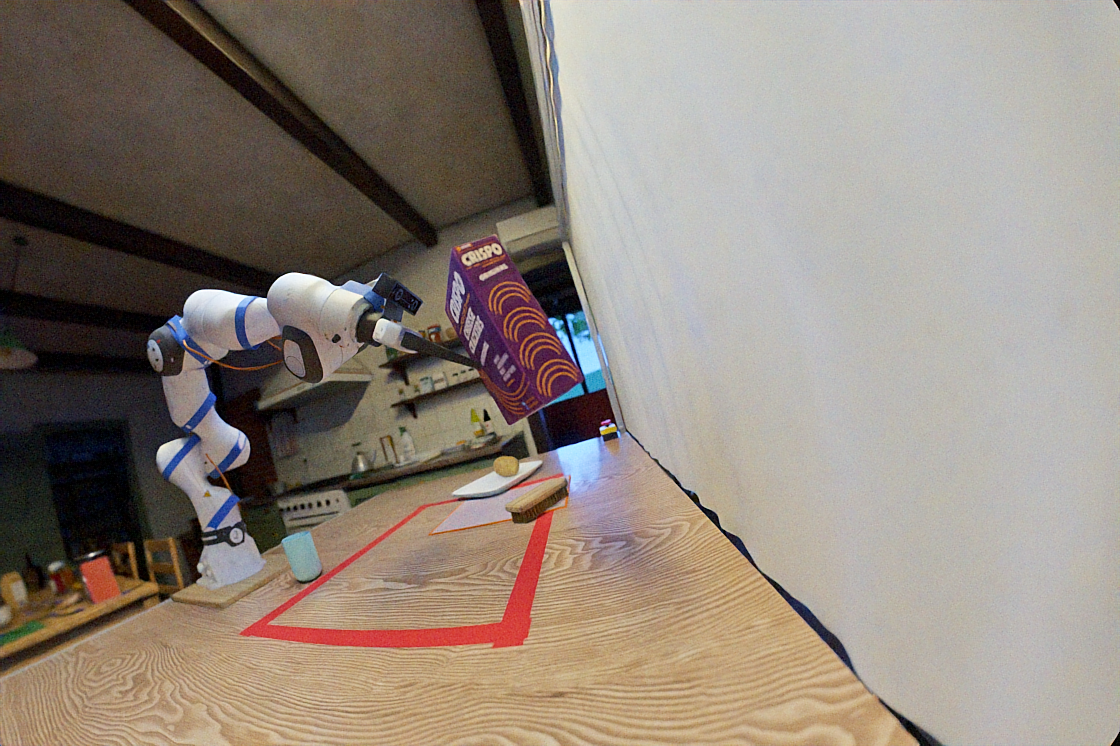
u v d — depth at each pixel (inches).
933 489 3.61
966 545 2.91
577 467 42.08
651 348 24.03
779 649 7.38
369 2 29.23
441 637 12.99
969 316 2.71
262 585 21.02
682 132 9.13
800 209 5.35
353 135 53.11
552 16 16.11
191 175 40.05
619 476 32.78
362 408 101.05
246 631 13.59
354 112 47.90
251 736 6.02
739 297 9.60
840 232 4.60
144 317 65.42
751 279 8.62
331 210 72.02
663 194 12.15
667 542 17.08
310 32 29.55
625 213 19.74
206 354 19.50
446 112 56.73
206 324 16.77
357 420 101.14
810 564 8.21
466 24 38.56
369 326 16.87
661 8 6.24
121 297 53.51
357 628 14.32
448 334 92.68
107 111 18.97
